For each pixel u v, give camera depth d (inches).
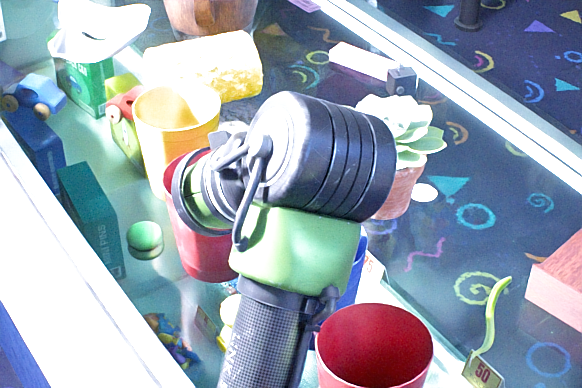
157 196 40.14
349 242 22.75
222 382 23.19
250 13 49.40
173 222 34.87
